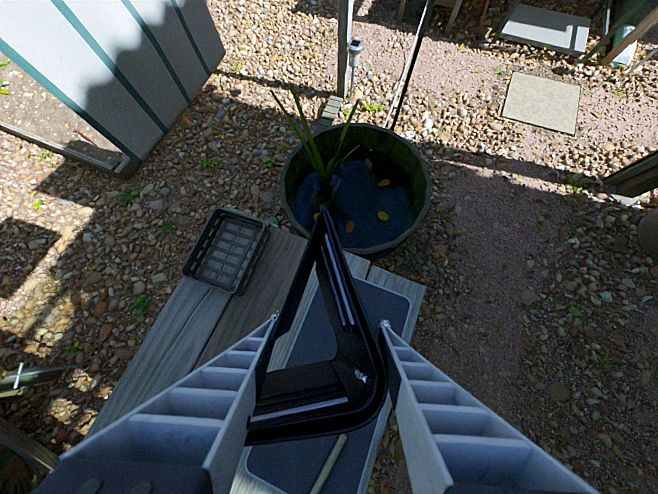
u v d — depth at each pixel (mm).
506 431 78
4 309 1296
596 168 1443
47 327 1264
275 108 1700
